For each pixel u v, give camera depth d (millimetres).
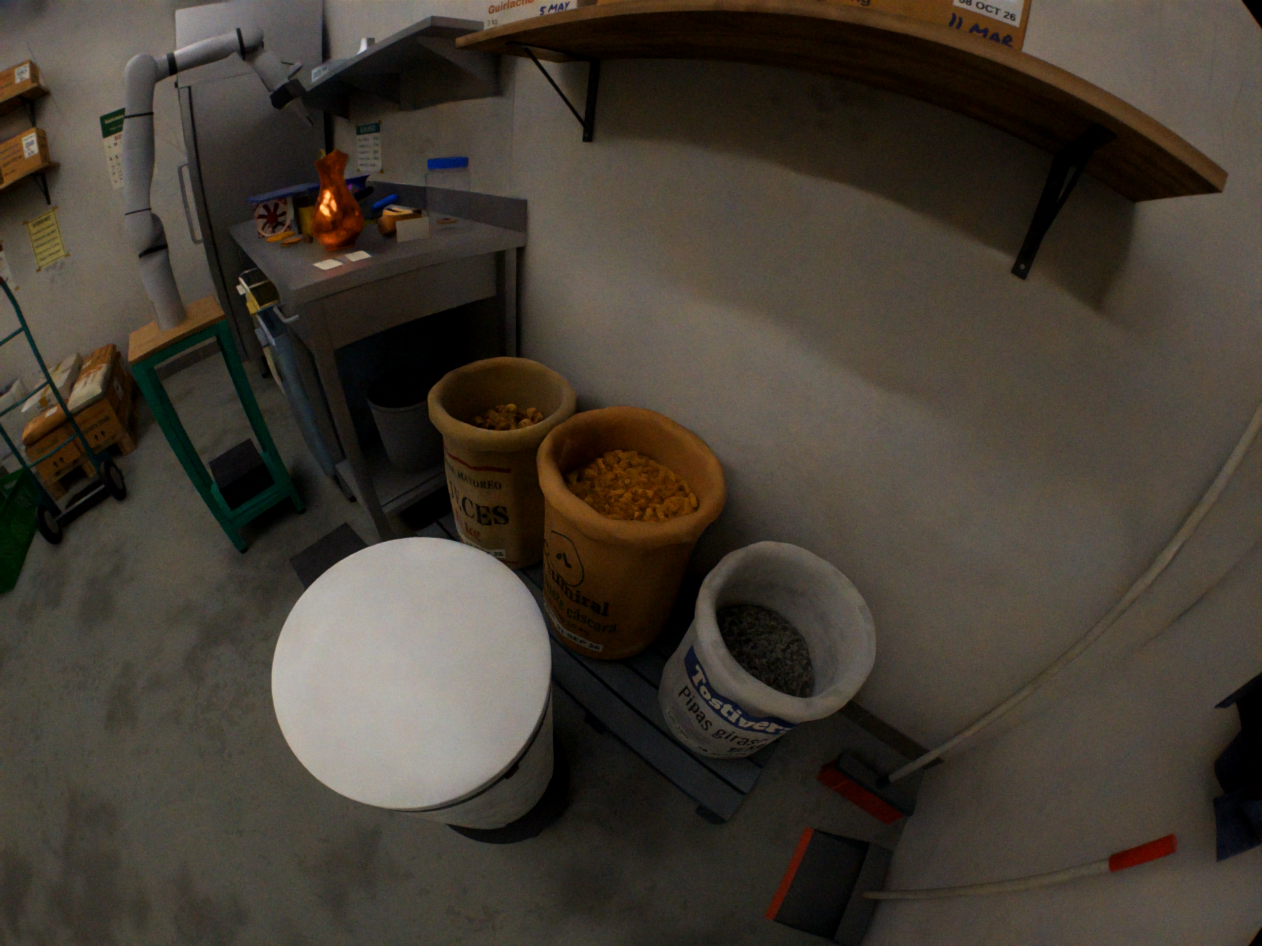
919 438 640
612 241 877
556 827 806
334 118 1425
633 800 873
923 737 888
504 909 645
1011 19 149
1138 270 271
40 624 687
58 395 837
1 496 804
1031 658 602
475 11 715
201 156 1058
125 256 1325
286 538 1267
